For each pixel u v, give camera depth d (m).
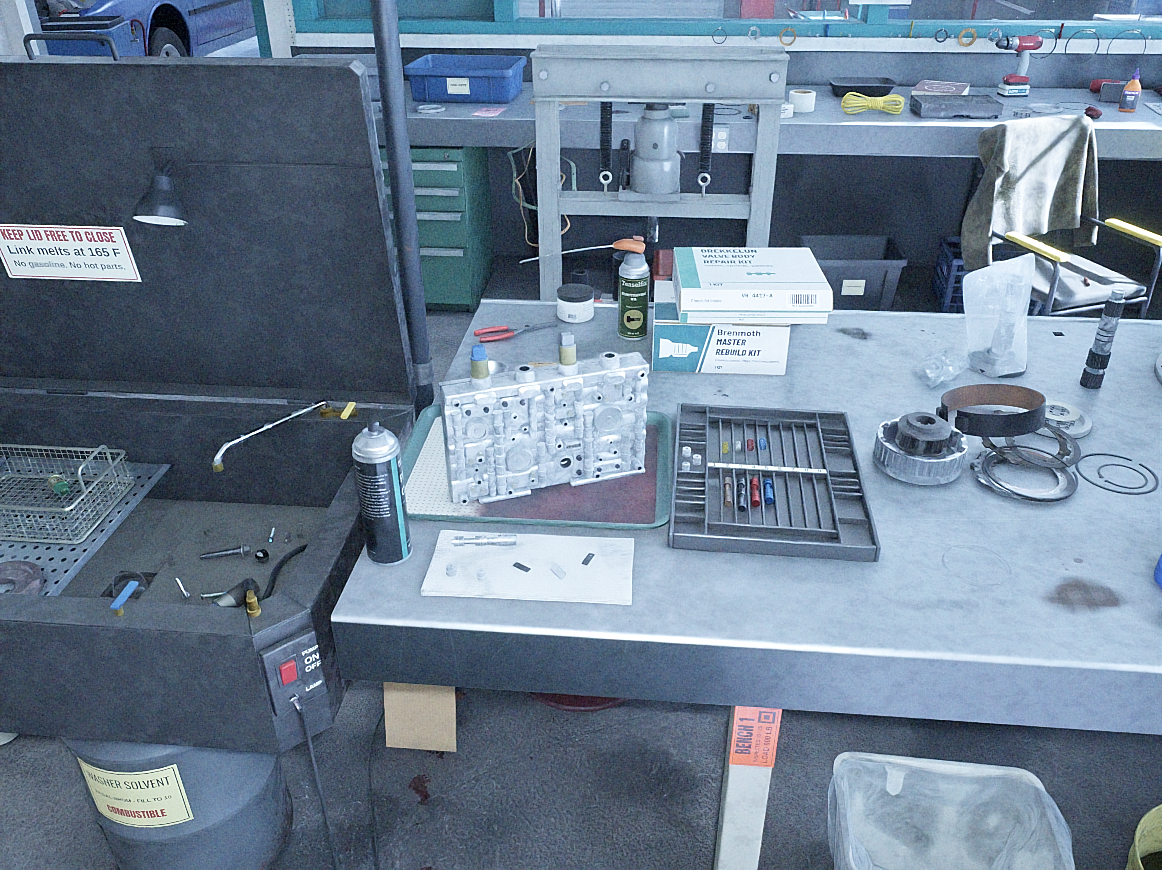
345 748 2.242
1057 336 2.065
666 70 2.216
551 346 2.035
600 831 2.043
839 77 4.421
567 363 1.455
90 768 1.707
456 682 1.332
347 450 1.822
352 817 2.077
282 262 1.691
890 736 2.264
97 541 1.635
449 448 1.457
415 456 1.638
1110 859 1.978
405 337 1.750
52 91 1.531
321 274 1.699
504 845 2.015
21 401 1.863
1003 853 1.784
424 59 4.445
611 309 2.208
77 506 1.635
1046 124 3.553
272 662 1.304
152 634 1.299
